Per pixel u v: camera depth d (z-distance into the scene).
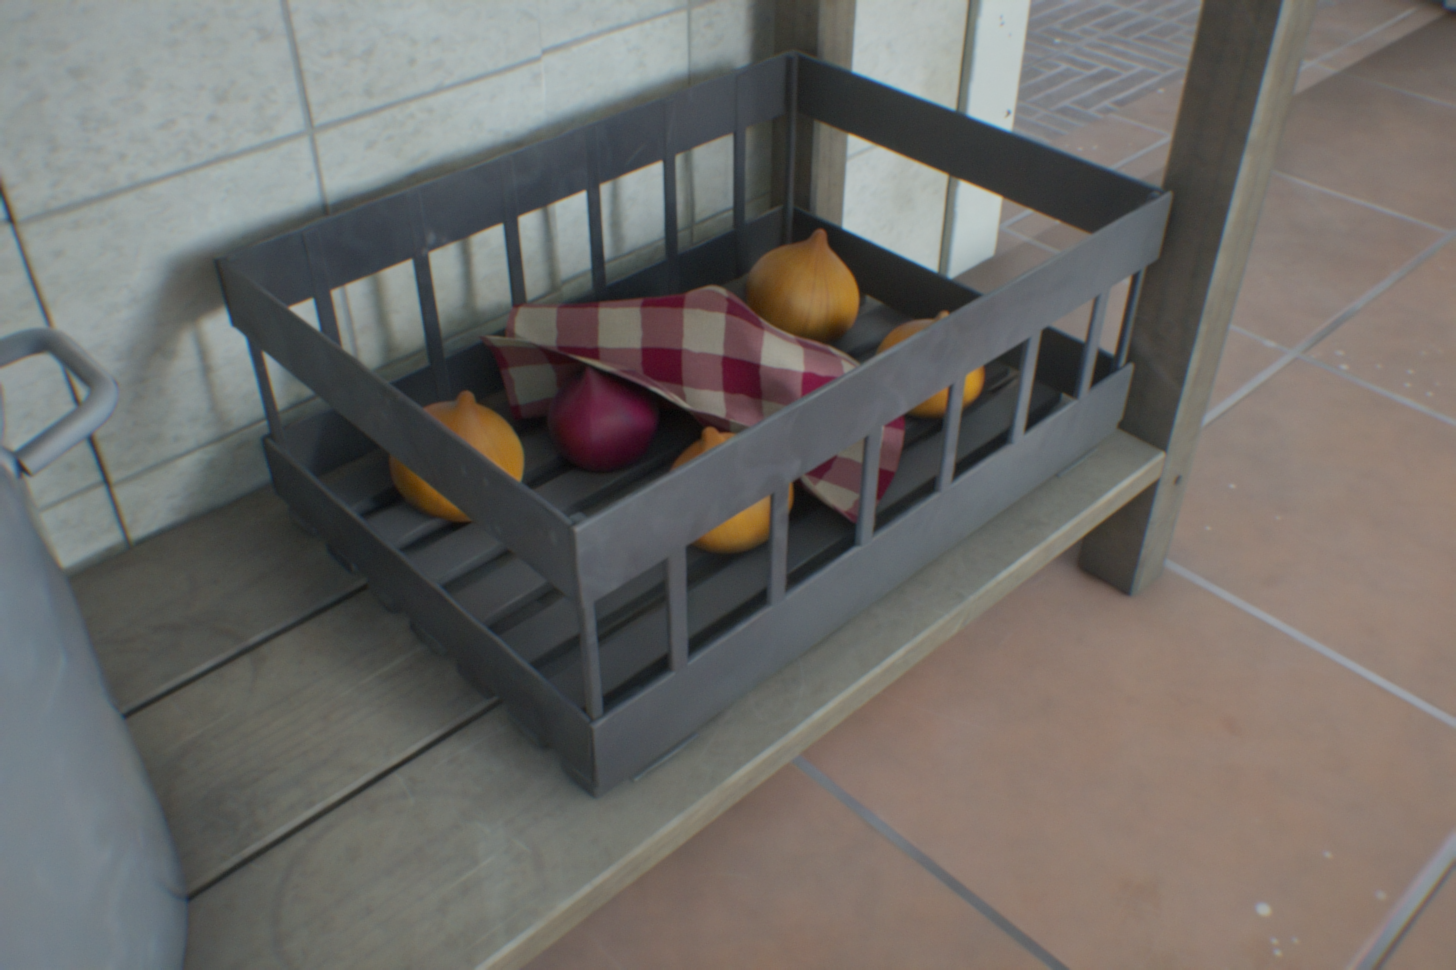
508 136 0.784
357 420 0.600
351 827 0.579
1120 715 0.790
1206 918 0.684
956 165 0.801
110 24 0.602
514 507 0.518
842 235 0.899
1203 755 0.767
